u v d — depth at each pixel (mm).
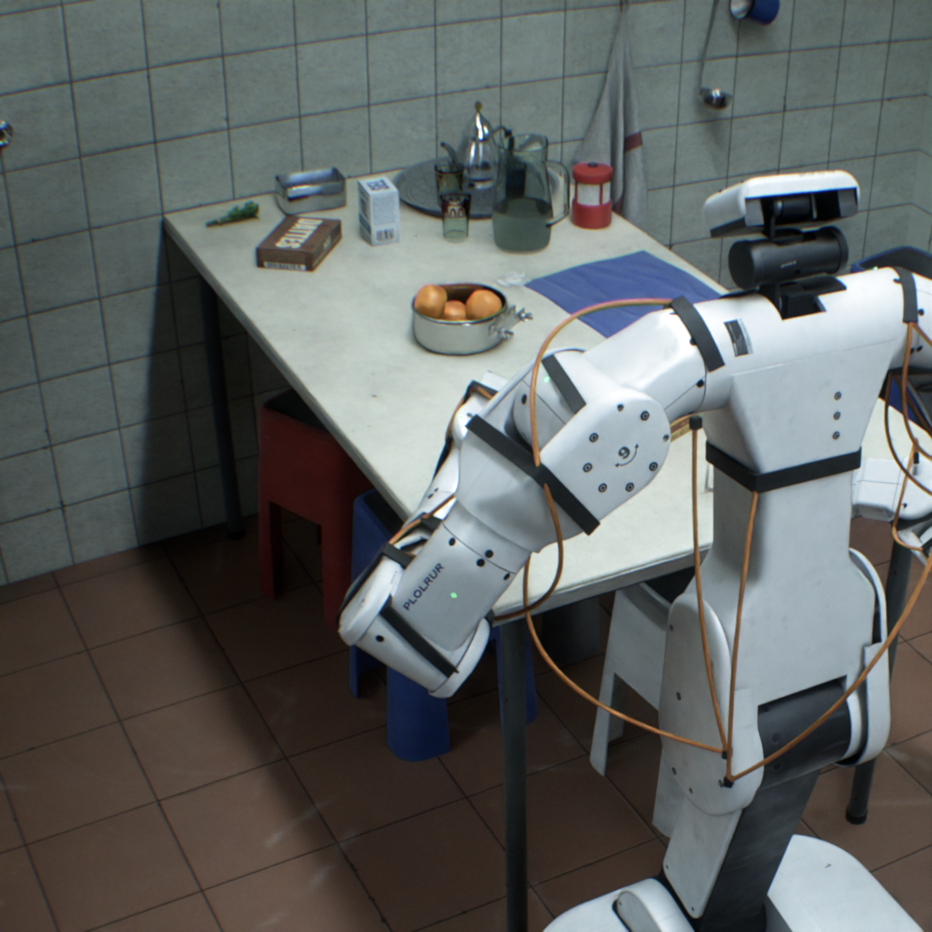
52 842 2602
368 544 2686
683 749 1714
